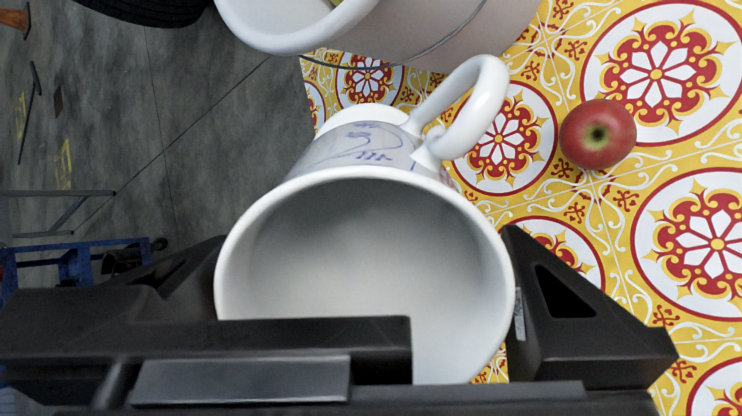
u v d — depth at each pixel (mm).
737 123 377
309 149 161
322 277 184
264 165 2190
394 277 192
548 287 123
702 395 397
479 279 134
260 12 426
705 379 396
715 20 386
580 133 400
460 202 106
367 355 81
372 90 650
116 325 85
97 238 3832
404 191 219
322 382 78
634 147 429
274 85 2122
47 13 4754
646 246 424
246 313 129
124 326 85
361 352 80
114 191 3516
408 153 137
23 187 5669
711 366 393
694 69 396
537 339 104
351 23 310
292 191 105
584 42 457
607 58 443
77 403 99
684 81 401
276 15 441
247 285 130
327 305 171
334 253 205
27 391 94
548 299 125
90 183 3923
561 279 117
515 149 508
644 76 422
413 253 201
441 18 381
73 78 4188
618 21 436
